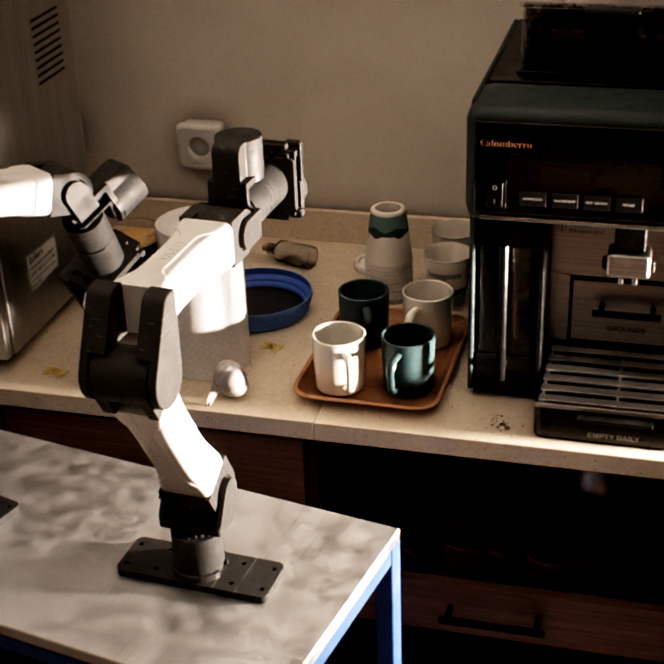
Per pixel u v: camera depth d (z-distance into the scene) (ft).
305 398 6.293
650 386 5.914
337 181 7.751
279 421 6.146
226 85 7.653
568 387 5.934
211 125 7.667
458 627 6.542
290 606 5.183
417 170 7.589
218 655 4.950
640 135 5.324
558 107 5.429
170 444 4.785
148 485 5.961
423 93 7.367
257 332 6.905
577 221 5.572
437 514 7.234
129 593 5.291
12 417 6.664
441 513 7.225
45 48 6.681
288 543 5.542
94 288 4.494
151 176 8.059
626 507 7.044
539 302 5.938
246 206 5.164
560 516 7.270
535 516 7.279
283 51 7.466
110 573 5.409
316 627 5.068
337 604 5.183
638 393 5.865
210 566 5.271
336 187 7.771
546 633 6.417
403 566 6.807
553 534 7.130
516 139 5.467
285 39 7.430
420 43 7.239
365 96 7.463
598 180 5.457
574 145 5.412
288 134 7.694
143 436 4.756
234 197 5.164
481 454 5.942
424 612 6.554
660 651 6.290
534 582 6.537
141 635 5.066
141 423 4.662
